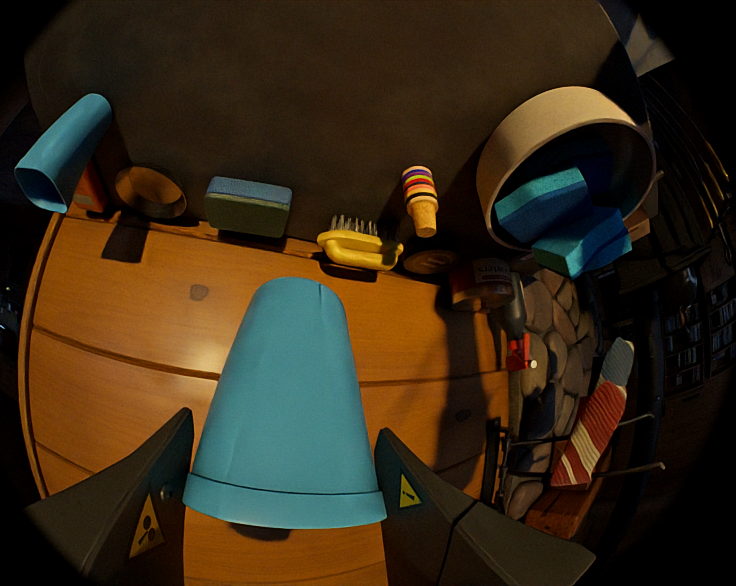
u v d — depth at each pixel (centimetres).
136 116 13.1
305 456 5.3
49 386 13.0
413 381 38.1
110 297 22.3
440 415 37.7
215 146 18.9
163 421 21.1
